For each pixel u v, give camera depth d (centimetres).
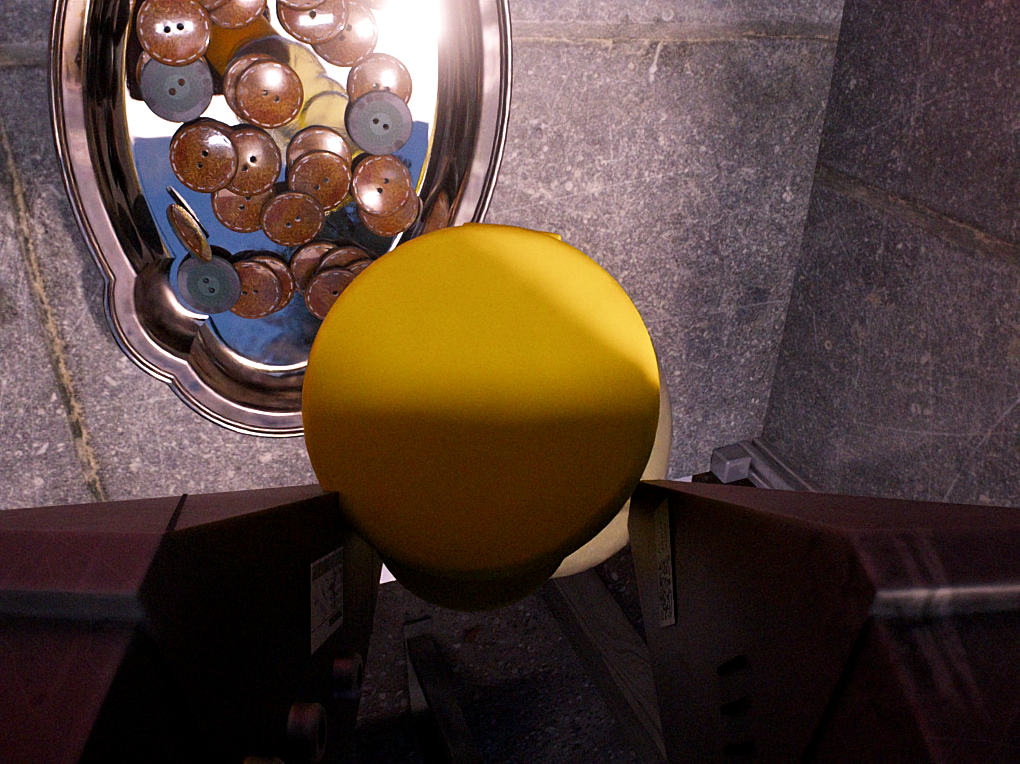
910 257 39.0
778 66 40.2
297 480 41.3
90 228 29.3
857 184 41.5
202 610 5.4
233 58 30.5
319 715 7.6
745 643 7.0
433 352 10.3
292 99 31.5
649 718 137.2
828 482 47.7
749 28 38.5
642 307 44.4
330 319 10.5
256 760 6.2
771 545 6.4
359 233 36.1
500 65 32.4
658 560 11.1
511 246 10.6
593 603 161.7
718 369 48.9
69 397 34.6
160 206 32.1
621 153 39.3
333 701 9.5
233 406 35.4
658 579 11.1
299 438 40.1
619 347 10.2
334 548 9.7
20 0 26.7
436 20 32.7
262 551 6.8
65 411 34.8
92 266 32.3
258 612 6.7
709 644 8.3
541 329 10.2
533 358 10.2
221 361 36.1
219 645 5.7
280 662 7.3
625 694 141.9
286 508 7.6
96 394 35.0
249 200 33.1
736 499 8.2
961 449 37.9
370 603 12.2
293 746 7.4
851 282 43.2
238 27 29.6
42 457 35.4
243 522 6.3
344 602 10.3
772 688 6.3
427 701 155.2
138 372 35.3
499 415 10.0
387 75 32.6
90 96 27.6
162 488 38.5
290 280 35.3
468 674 179.7
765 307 47.9
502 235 10.6
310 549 8.5
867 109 39.8
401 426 10.1
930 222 37.4
